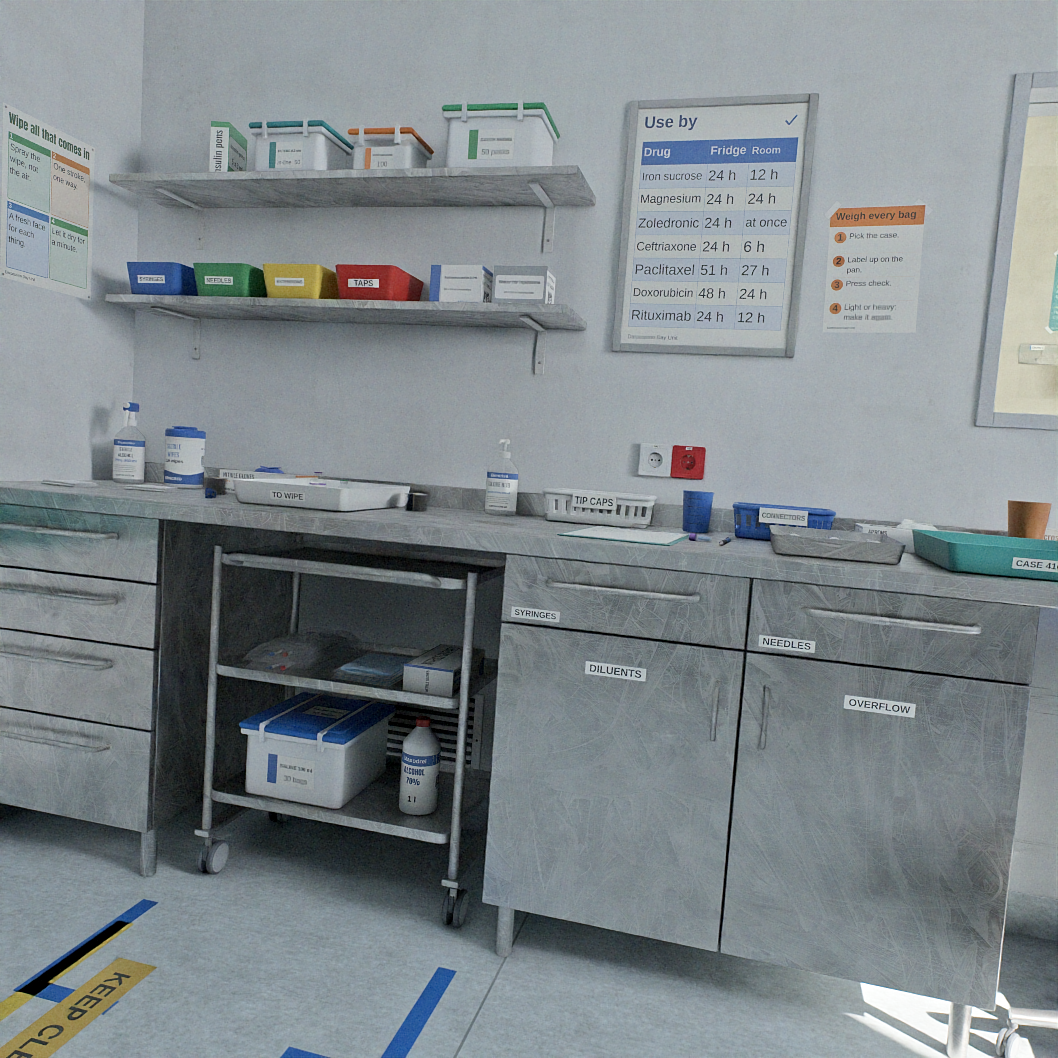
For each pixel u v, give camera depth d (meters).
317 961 1.741
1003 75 1.963
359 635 2.461
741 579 1.587
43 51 2.202
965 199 1.996
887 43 2.021
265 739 2.020
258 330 2.491
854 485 2.093
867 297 2.061
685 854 1.643
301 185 2.224
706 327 2.157
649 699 1.644
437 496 2.353
